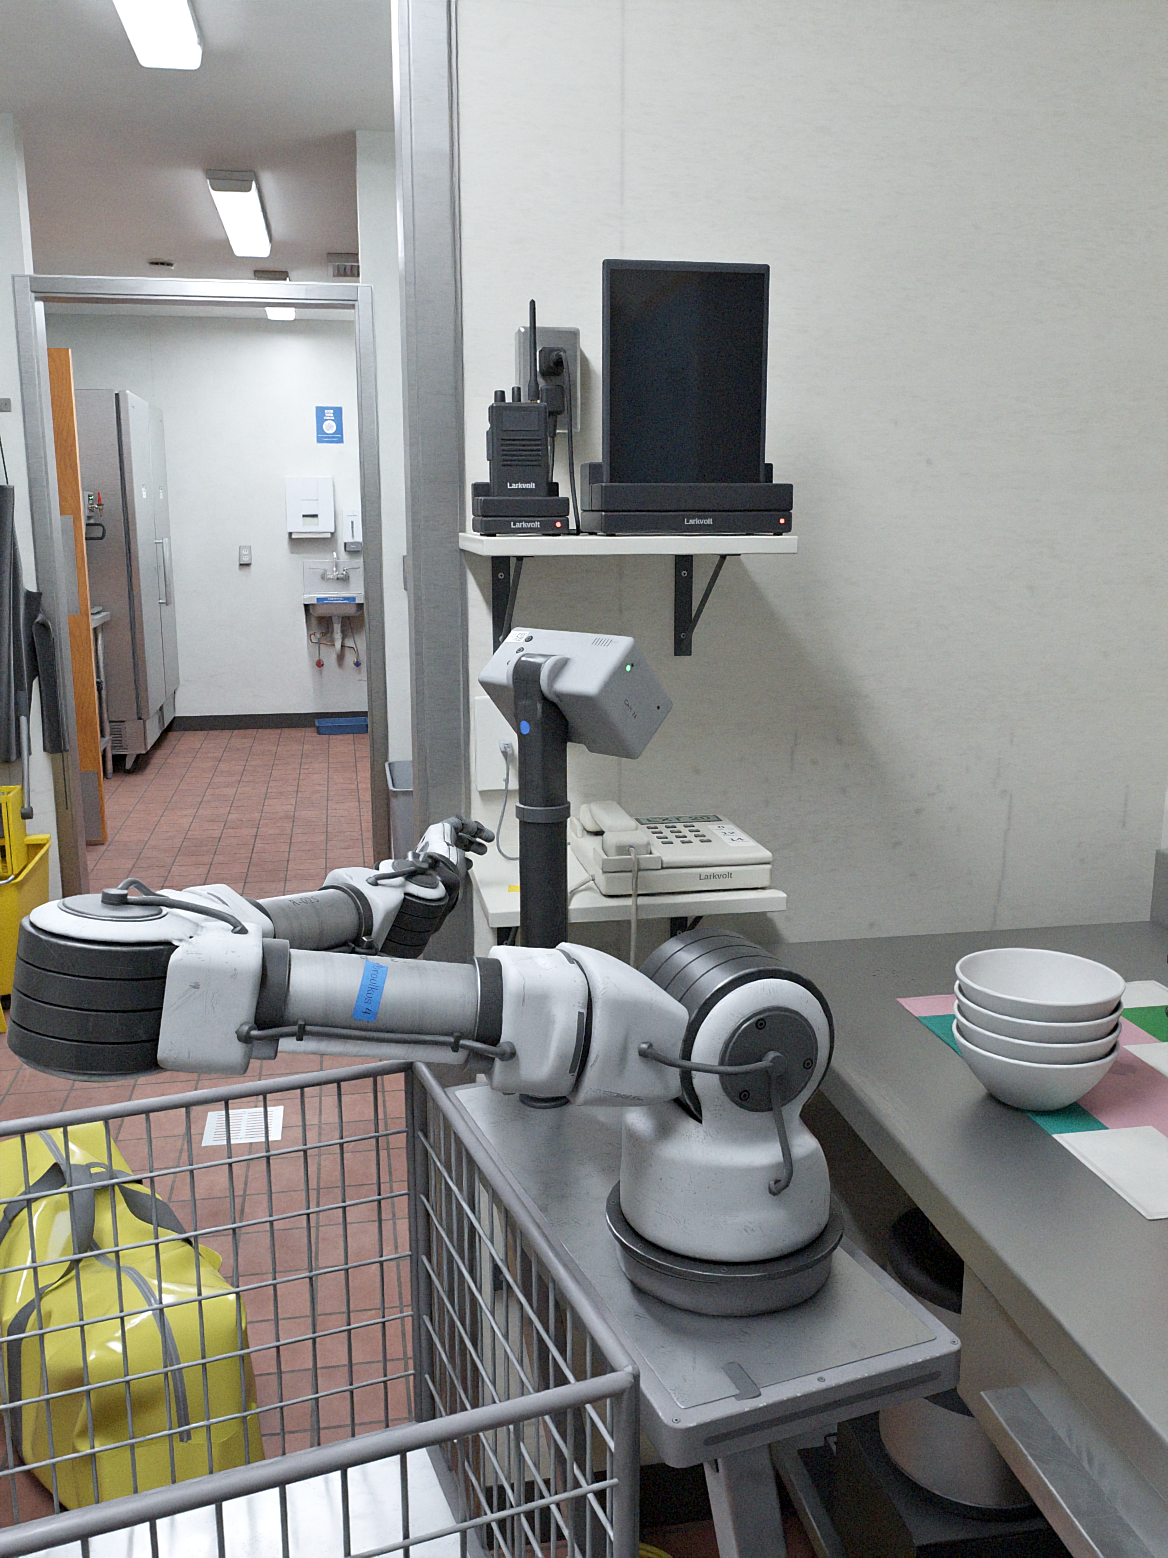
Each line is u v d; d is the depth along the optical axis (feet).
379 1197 4.130
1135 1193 3.542
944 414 5.353
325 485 27.201
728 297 4.444
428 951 5.391
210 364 26.718
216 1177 9.347
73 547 17.733
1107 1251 3.273
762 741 5.487
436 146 4.770
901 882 5.728
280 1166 9.502
